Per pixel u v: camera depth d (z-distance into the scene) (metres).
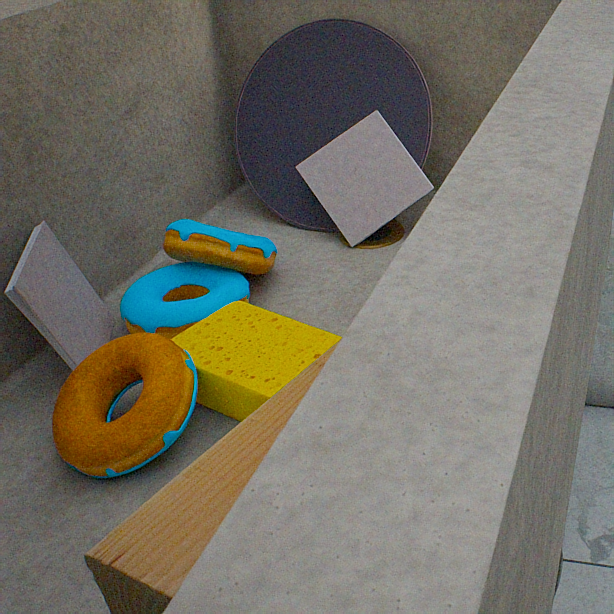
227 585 0.144
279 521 0.157
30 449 0.507
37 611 0.405
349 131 0.760
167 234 0.639
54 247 0.579
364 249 0.749
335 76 0.776
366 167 0.755
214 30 0.792
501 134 0.353
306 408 0.188
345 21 0.775
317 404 0.189
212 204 0.812
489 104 0.799
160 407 0.476
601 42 0.502
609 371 1.230
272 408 0.416
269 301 0.666
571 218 0.279
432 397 0.192
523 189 0.301
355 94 0.772
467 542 0.154
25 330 0.577
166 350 0.499
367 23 0.776
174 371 0.490
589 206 0.351
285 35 0.786
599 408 1.276
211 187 0.808
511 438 0.180
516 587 0.213
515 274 0.244
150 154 0.706
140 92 0.686
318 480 0.167
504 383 0.197
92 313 0.599
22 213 0.567
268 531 0.155
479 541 0.154
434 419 0.185
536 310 0.227
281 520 0.158
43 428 0.525
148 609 0.334
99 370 0.503
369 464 0.172
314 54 0.780
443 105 0.807
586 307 0.448
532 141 0.346
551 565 0.399
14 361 0.569
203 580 0.145
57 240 0.589
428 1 0.755
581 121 0.370
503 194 0.296
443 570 0.148
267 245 0.658
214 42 0.794
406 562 0.149
